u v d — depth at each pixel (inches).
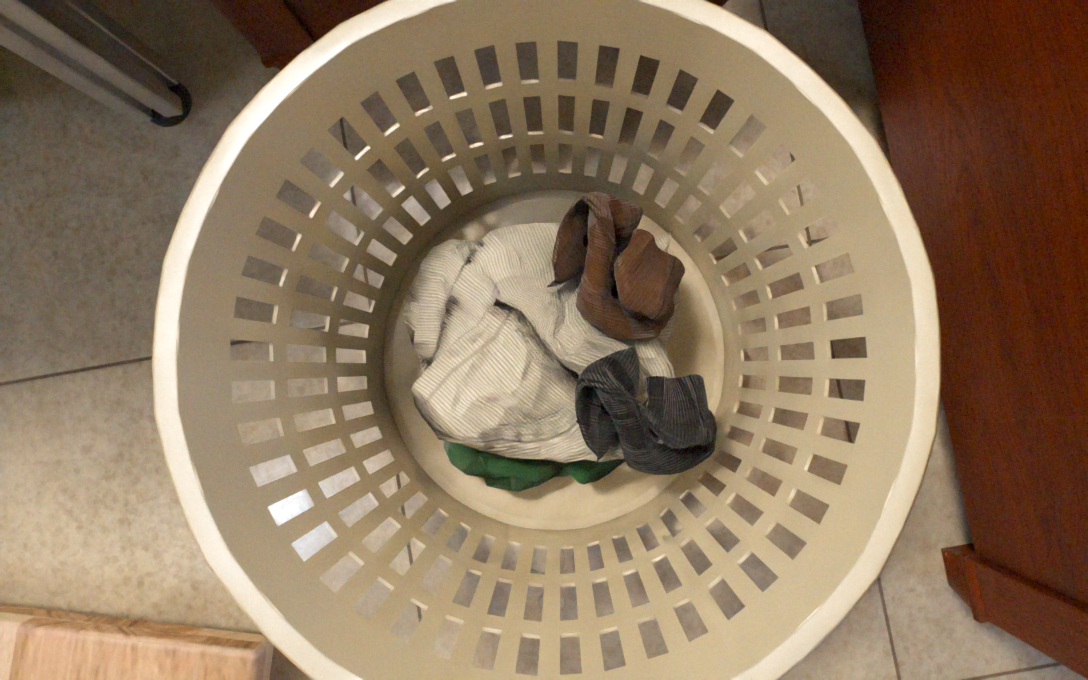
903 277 14.49
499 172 23.91
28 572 25.57
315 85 15.03
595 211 19.44
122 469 25.82
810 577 14.81
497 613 25.40
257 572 14.27
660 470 20.34
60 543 25.64
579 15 15.59
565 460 21.64
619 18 15.49
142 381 26.04
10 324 26.21
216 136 26.67
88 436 25.91
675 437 19.36
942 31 20.00
